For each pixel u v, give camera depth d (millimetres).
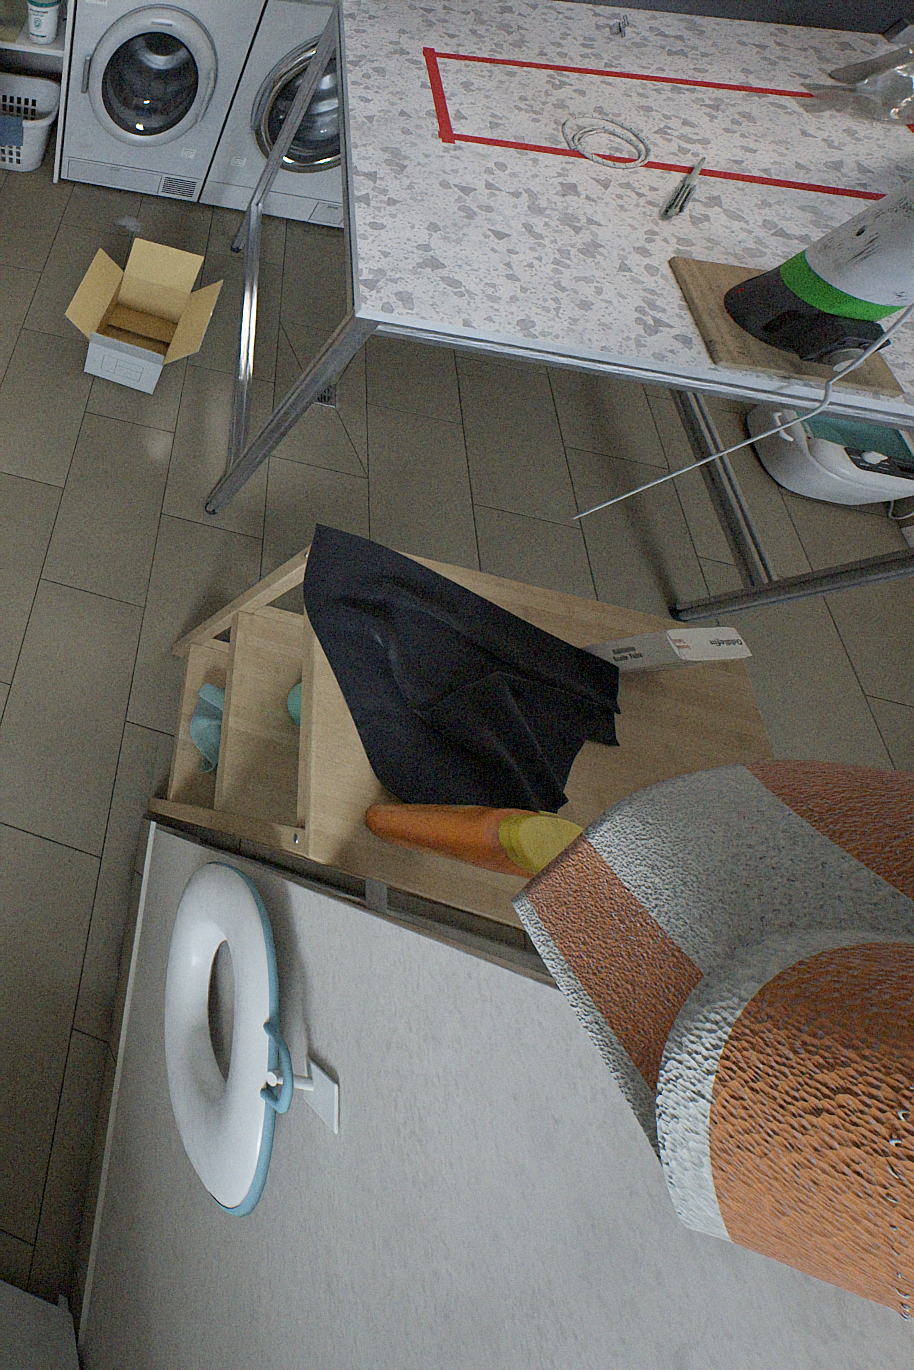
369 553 775
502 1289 319
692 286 927
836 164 1097
